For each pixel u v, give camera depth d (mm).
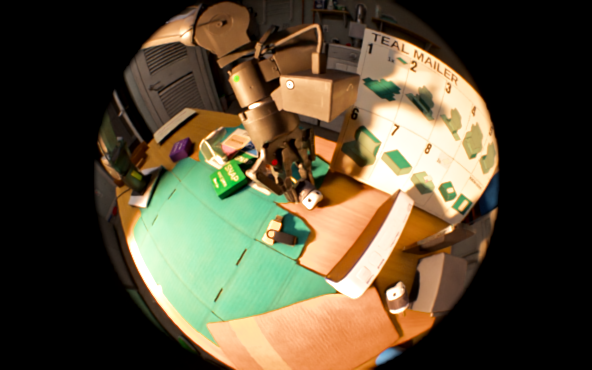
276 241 224
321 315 147
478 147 108
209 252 205
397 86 164
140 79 517
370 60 161
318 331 131
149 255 172
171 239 207
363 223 243
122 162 168
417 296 124
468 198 157
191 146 364
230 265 196
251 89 133
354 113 224
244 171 307
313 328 134
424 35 509
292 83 89
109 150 111
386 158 235
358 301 147
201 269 184
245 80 126
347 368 68
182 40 64
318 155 337
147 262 161
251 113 144
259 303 162
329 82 74
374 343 98
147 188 262
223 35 73
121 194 252
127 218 211
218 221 240
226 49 87
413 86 148
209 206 257
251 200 267
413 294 137
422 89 141
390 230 152
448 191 188
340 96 90
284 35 93
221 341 102
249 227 237
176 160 327
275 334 127
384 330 113
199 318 125
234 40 81
